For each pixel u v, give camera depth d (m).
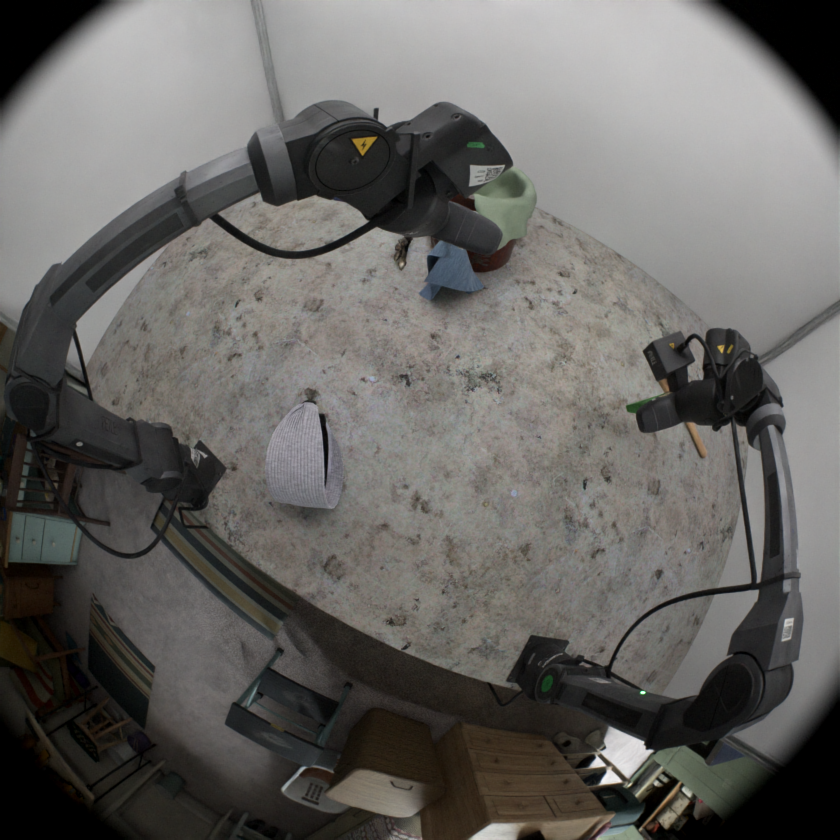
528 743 0.884
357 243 0.623
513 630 0.428
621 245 0.623
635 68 0.178
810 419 0.265
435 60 0.374
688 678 0.307
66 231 0.287
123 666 0.952
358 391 0.532
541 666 0.349
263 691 0.896
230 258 0.617
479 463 0.503
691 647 0.374
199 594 1.210
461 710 1.082
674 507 0.480
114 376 0.536
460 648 0.420
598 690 0.218
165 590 1.193
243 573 1.257
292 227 0.640
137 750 0.579
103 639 0.990
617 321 0.587
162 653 1.063
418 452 0.507
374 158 0.145
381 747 0.744
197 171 0.118
